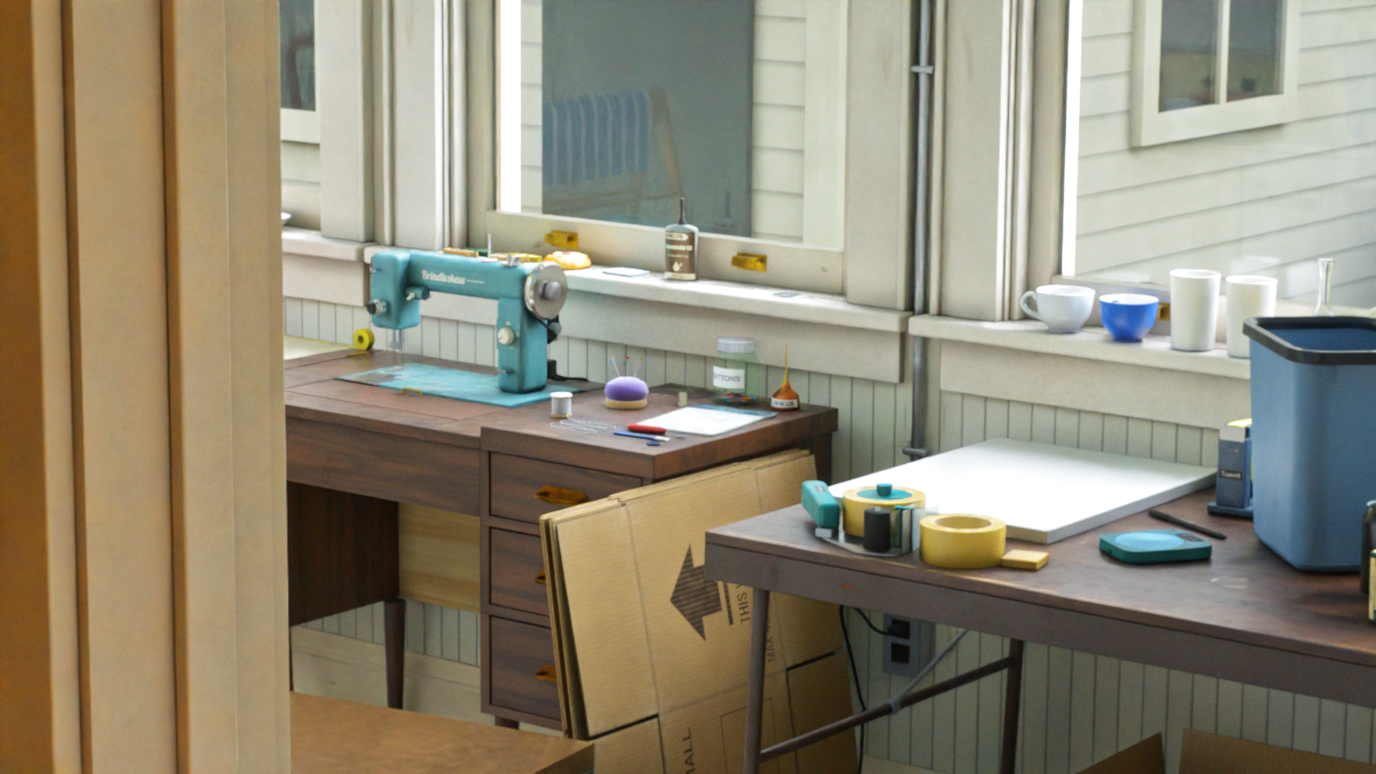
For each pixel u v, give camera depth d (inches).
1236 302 184.61
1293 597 160.23
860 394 204.45
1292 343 172.06
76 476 64.19
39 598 64.24
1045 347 192.55
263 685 68.72
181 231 64.72
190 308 65.15
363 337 226.32
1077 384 193.77
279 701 69.56
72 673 64.76
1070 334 192.57
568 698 182.35
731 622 191.70
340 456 205.07
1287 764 170.89
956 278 197.91
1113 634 158.49
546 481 194.79
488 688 200.02
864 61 199.83
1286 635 153.12
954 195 197.16
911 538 168.76
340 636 235.48
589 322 216.41
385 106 224.37
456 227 224.24
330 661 235.80
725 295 206.73
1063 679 198.10
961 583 163.59
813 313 202.64
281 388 68.49
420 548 226.72
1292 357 162.39
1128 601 159.20
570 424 197.23
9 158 62.96
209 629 66.64
